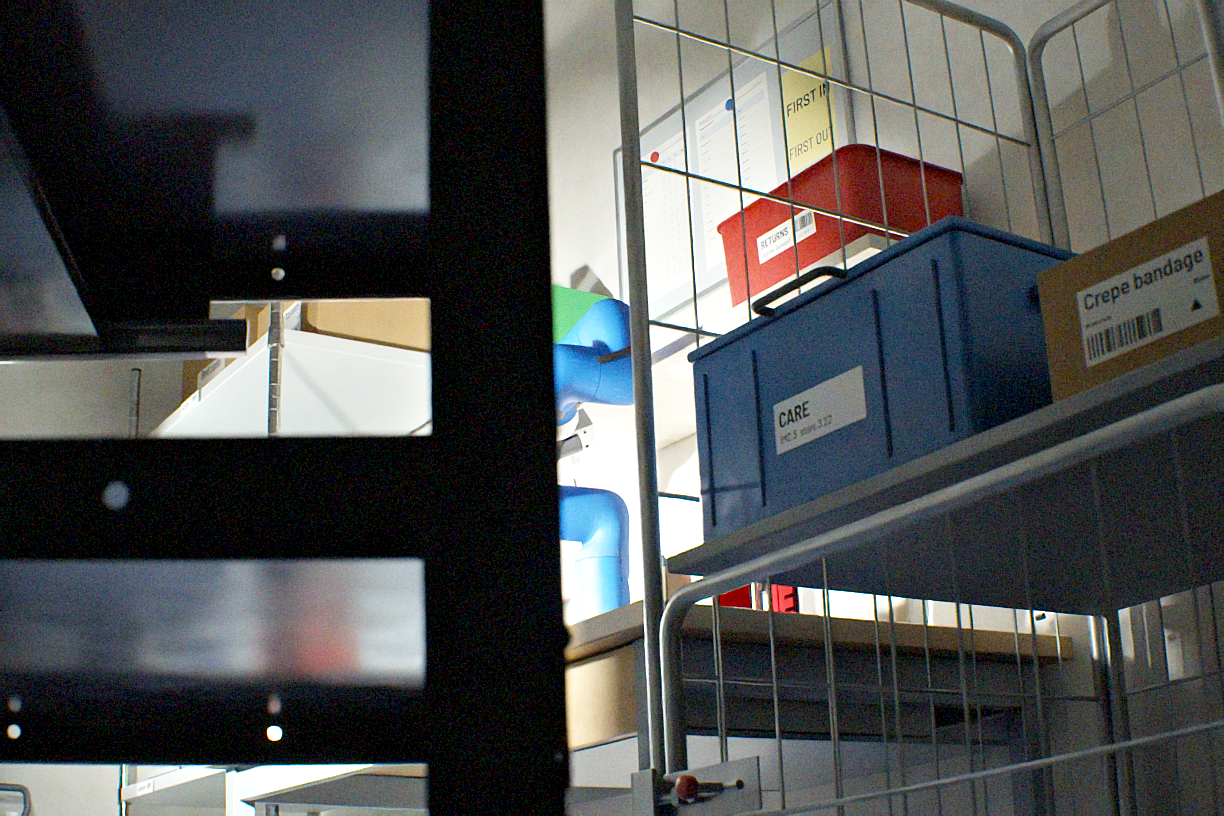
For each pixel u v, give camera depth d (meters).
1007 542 1.719
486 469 0.705
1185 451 1.444
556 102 3.632
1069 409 1.343
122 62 1.122
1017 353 1.521
